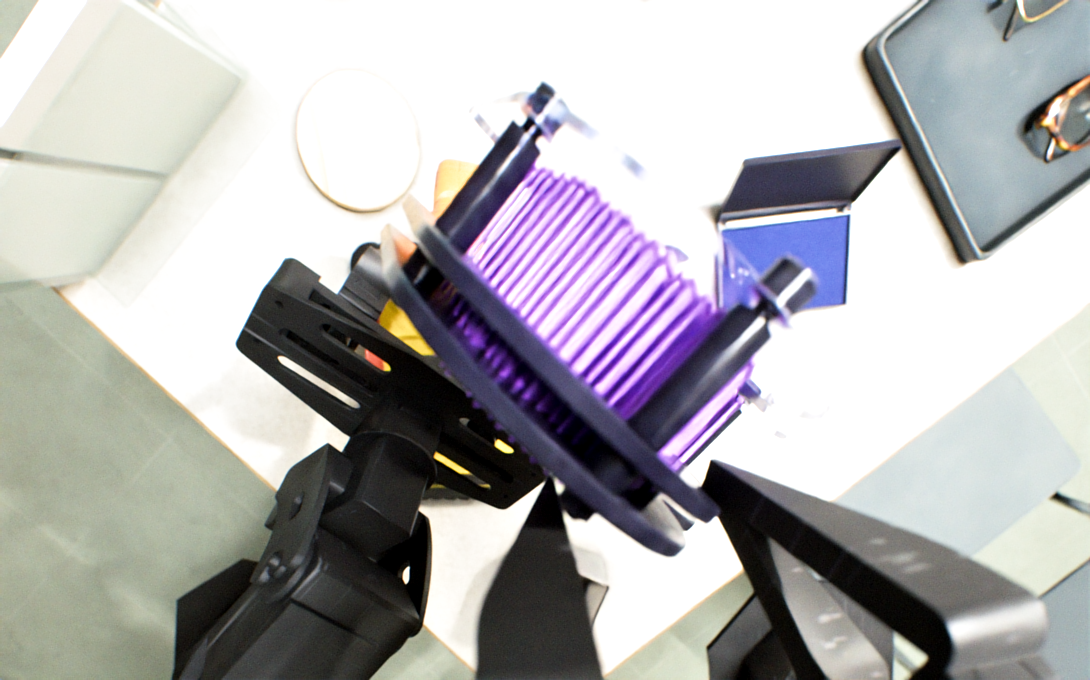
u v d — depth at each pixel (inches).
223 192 19.32
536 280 4.92
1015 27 17.89
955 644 3.66
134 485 52.27
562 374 4.08
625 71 18.36
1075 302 20.82
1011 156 19.04
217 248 19.88
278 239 19.81
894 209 19.75
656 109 18.71
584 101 18.61
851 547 4.45
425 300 4.75
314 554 7.54
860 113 18.82
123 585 55.50
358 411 10.81
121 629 57.05
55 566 54.76
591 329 4.76
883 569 4.17
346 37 17.97
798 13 17.92
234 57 18.11
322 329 9.55
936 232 20.00
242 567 23.39
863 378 21.60
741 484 5.63
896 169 19.36
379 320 19.71
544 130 5.40
